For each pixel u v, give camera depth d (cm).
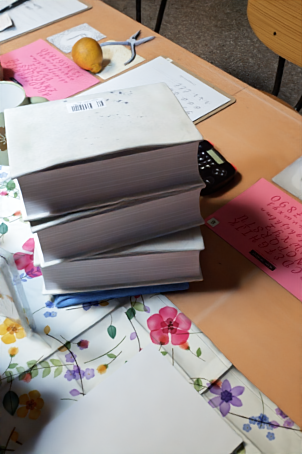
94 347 69.1
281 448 60.4
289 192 89.4
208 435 60.7
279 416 62.9
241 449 60.3
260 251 80.4
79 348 69.0
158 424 61.7
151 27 281.6
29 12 132.5
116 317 72.3
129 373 66.0
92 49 110.4
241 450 60.3
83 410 62.7
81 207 62.8
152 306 73.4
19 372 66.7
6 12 132.5
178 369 67.1
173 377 65.5
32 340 69.8
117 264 71.1
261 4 145.0
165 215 69.3
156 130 63.1
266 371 67.1
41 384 65.6
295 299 74.6
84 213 62.9
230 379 66.1
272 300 74.4
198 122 102.3
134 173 63.1
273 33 146.6
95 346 69.2
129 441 60.3
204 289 75.7
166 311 72.9
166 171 64.1
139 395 64.1
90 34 125.9
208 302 74.2
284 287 75.8
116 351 68.7
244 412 63.2
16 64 116.5
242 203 87.4
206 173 89.3
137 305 73.6
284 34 144.2
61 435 60.7
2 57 118.5
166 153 62.1
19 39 124.4
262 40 150.3
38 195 61.3
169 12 293.5
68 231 65.2
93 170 61.0
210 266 78.5
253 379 66.3
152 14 291.8
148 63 116.3
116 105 69.0
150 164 62.8
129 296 74.6
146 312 72.8
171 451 59.6
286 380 66.2
